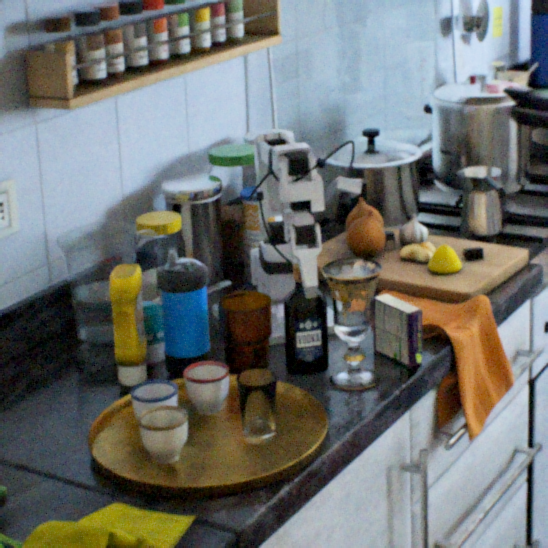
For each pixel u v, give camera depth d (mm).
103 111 2089
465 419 1923
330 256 2235
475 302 1982
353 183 1790
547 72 3628
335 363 1850
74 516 1467
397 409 1747
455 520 2033
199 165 2345
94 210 2096
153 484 1496
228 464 1560
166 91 2233
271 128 2549
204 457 1581
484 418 1974
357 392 1750
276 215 1931
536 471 2351
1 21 1863
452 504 2014
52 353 1946
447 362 1884
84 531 1360
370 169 2446
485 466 2125
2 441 1664
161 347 1879
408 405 1778
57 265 2030
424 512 1826
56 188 2008
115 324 1780
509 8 3594
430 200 2829
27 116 1933
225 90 2393
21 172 1935
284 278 1952
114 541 1362
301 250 1761
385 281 2112
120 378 1819
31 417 1730
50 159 1989
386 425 1722
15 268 1946
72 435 1670
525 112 2612
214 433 1644
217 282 2210
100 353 1935
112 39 1989
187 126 2300
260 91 2499
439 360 1857
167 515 1456
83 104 1902
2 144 1893
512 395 2214
